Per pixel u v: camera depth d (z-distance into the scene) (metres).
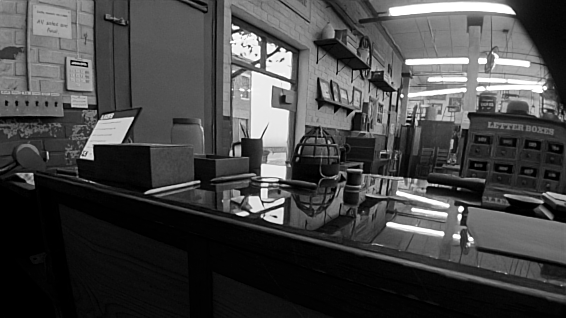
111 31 1.538
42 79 1.317
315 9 3.373
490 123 1.821
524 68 6.478
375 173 4.602
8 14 1.109
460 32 5.160
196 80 2.099
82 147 1.551
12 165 1.112
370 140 4.288
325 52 3.772
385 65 6.469
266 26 2.742
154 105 1.856
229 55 2.346
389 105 7.265
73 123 1.488
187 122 0.990
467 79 4.236
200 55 2.084
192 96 2.096
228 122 2.481
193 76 2.069
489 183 1.897
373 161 4.319
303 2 3.096
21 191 0.853
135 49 1.670
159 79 1.847
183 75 1.997
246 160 0.775
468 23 3.935
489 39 5.180
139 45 1.685
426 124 8.247
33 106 1.269
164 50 1.833
